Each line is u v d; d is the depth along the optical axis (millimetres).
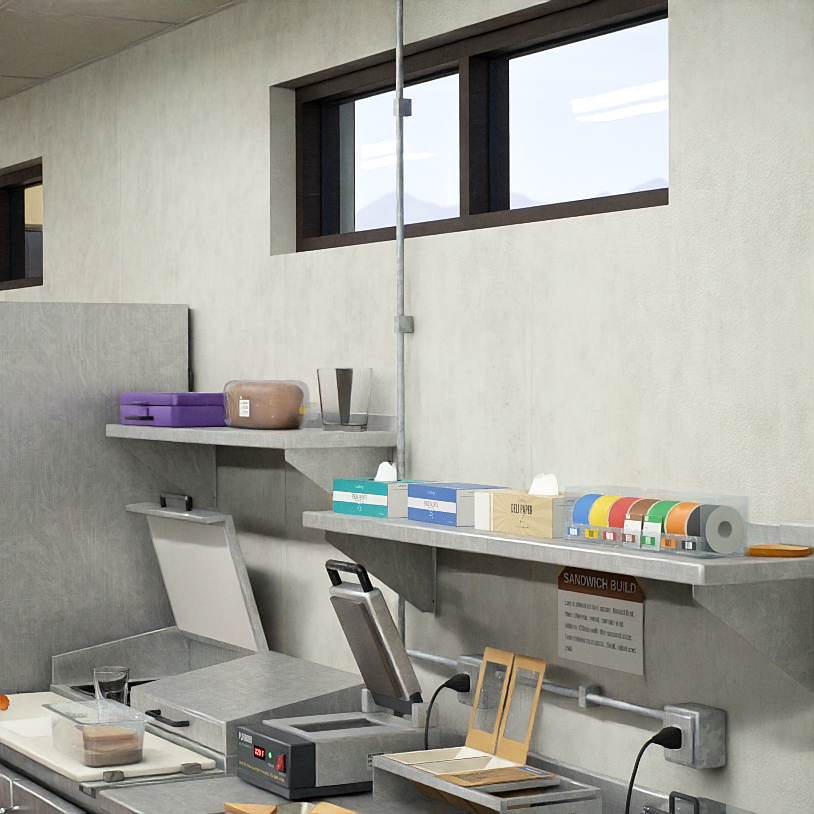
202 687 4943
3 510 5608
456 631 4551
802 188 3482
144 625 5807
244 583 5225
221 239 5697
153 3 5586
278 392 4914
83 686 5562
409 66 4874
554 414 4184
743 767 3642
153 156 6148
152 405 5636
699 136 3738
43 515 5662
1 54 6454
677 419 3808
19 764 4971
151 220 6167
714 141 3698
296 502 5282
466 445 4503
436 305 4616
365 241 5086
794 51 3496
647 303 3889
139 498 5796
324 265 5122
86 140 6674
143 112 6217
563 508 3774
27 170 7465
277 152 5417
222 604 5388
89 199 6654
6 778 4891
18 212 7838
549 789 4133
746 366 3623
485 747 4222
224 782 4424
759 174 3585
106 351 5744
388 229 4977
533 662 4142
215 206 5732
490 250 4403
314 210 5420
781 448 3539
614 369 3990
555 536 3765
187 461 5711
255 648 5276
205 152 5792
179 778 4489
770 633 3382
